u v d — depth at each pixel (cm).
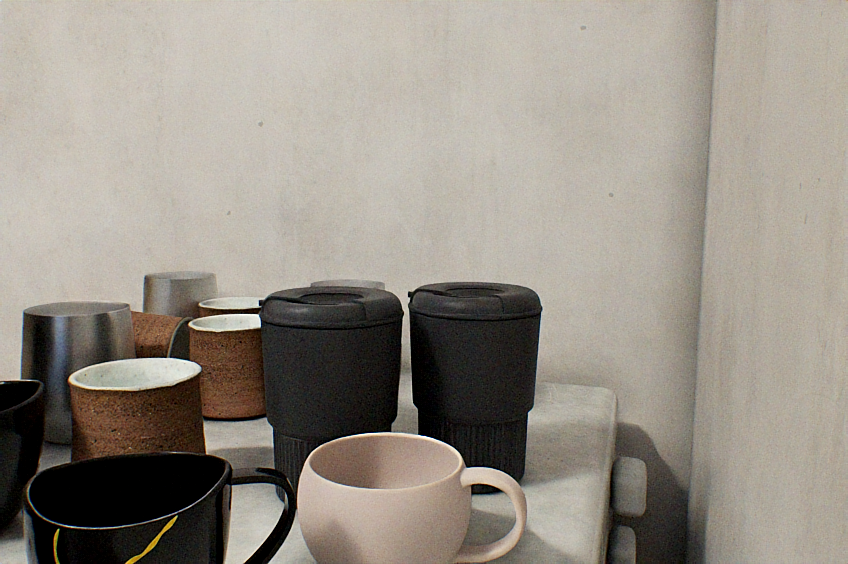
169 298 75.6
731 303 49.3
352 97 83.6
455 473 34.8
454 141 80.5
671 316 75.5
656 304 75.8
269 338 42.7
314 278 87.6
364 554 32.6
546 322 79.5
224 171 89.8
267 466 51.0
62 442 54.7
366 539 32.4
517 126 78.2
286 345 41.8
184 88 90.3
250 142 88.3
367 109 83.2
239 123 88.4
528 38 76.9
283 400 42.5
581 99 75.9
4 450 38.7
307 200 86.8
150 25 90.8
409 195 82.8
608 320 77.5
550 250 78.6
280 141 87.0
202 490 32.4
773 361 33.6
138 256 95.1
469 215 80.9
